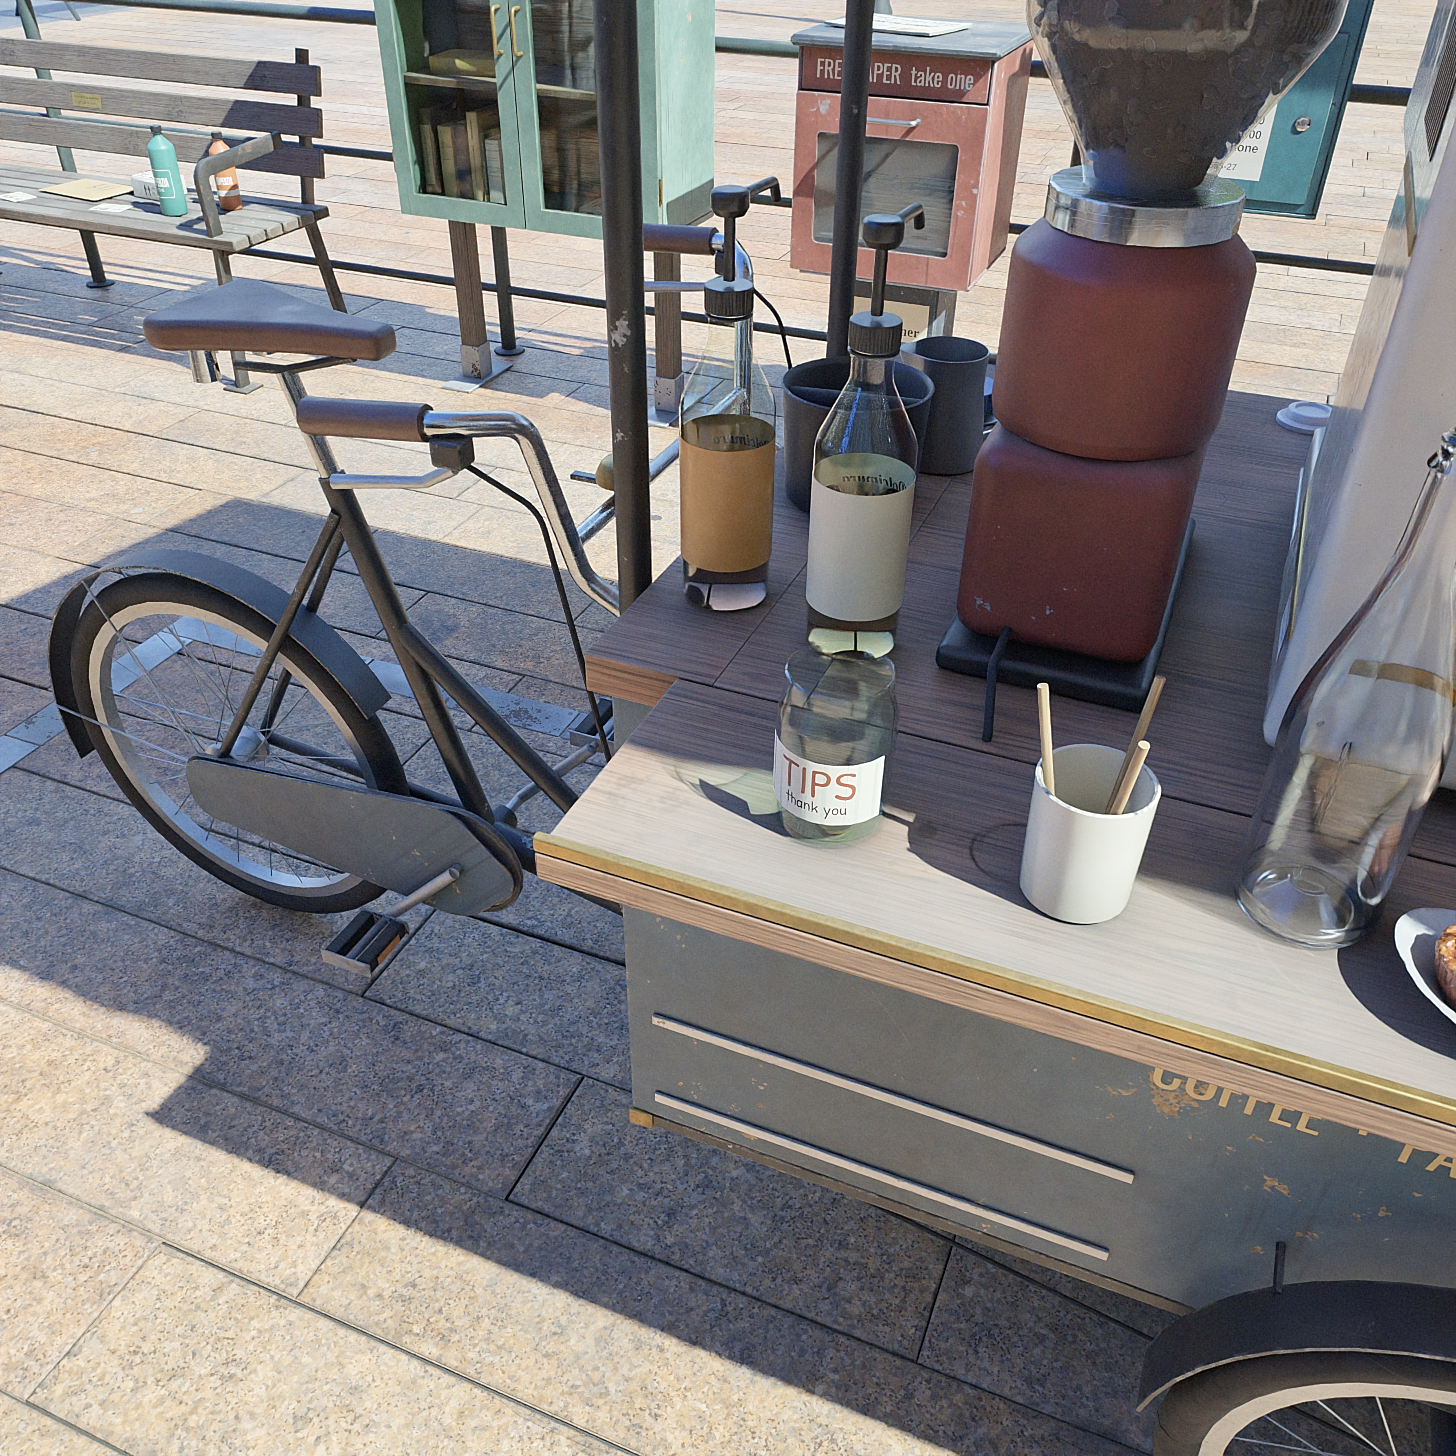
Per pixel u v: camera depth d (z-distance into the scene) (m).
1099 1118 1.110
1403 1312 0.998
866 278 3.132
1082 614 0.921
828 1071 1.216
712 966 1.199
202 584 1.724
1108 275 0.799
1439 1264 1.049
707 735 0.907
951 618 1.043
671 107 3.207
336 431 1.070
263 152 3.741
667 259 3.517
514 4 3.135
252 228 3.725
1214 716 0.934
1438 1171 0.996
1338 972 0.728
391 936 1.773
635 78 0.865
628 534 1.058
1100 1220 1.182
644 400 0.998
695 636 1.015
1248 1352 1.047
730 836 0.818
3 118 4.245
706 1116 1.326
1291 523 1.191
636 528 1.055
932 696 0.950
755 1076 1.264
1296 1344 1.021
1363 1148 1.013
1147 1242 1.173
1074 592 0.915
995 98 2.841
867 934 0.732
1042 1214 1.209
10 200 3.948
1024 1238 1.239
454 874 1.718
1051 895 0.750
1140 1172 1.126
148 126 4.263
